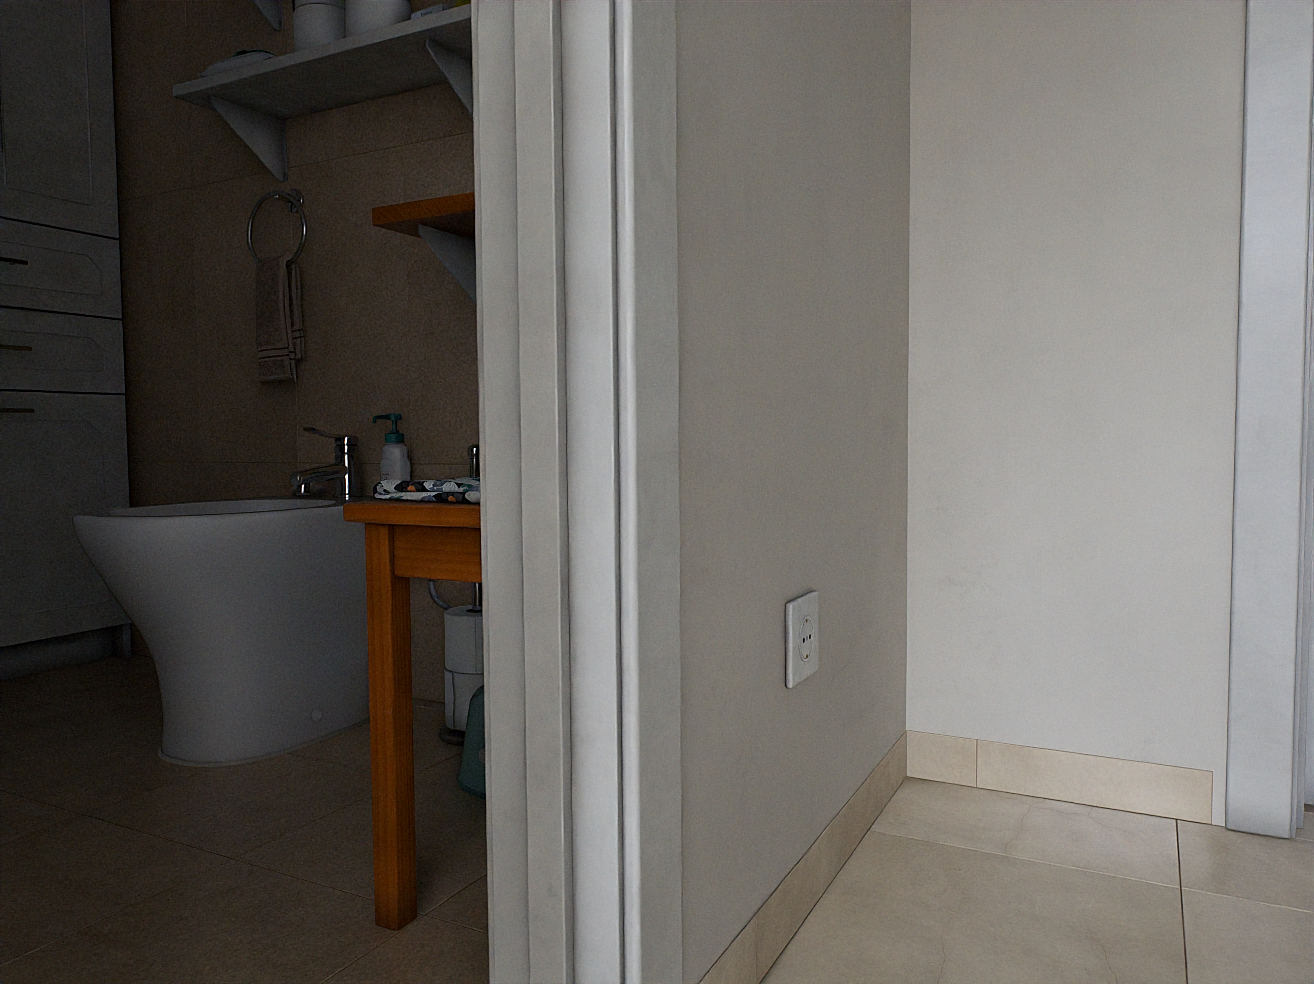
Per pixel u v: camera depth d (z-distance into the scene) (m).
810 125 0.954
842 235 1.059
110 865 1.121
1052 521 1.280
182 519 1.341
